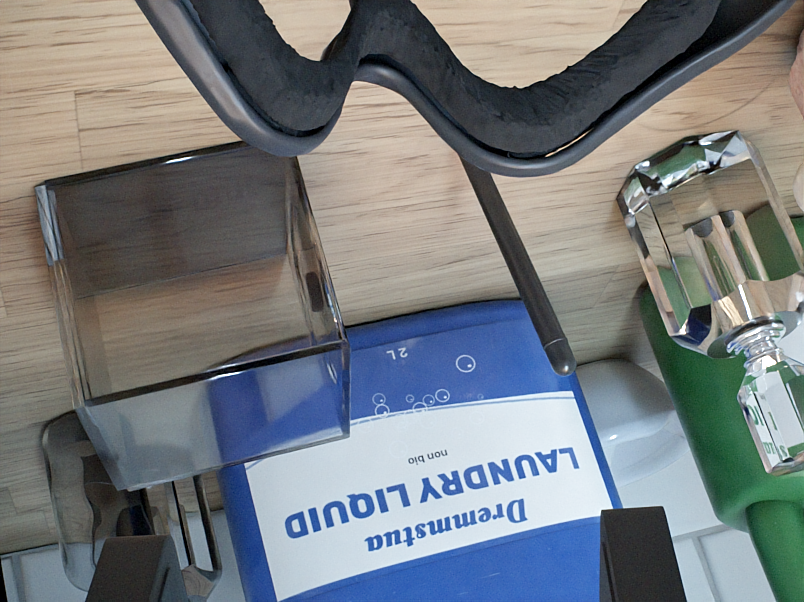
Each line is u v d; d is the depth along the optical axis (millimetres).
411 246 489
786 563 523
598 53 283
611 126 288
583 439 537
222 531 696
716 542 757
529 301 397
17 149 362
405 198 455
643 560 78
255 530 506
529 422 528
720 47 287
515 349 542
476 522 503
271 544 500
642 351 675
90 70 341
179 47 231
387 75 285
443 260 508
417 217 470
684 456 778
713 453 550
